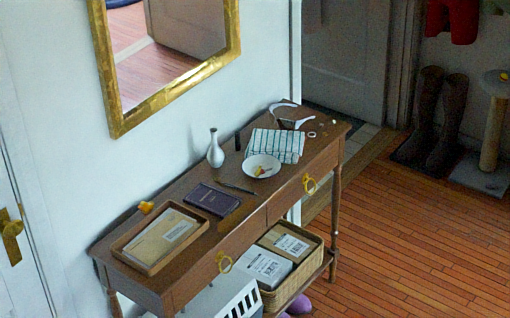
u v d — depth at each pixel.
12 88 1.806
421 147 3.838
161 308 2.184
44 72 1.892
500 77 3.374
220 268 2.308
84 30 1.949
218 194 2.413
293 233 3.038
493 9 3.193
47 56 1.880
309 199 3.618
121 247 2.253
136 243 2.255
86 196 2.196
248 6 2.494
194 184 2.479
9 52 1.777
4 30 1.740
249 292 2.643
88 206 2.219
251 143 2.591
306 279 2.987
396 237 3.393
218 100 2.556
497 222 3.438
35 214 2.028
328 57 4.007
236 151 2.609
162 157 2.423
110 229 2.342
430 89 3.662
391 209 3.539
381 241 3.377
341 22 3.829
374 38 3.755
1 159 1.882
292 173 2.504
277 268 2.863
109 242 2.280
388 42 3.736
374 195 3.622
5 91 1.791
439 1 3.316
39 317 2.218
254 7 2.523
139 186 2.382
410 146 3.812
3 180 1.912
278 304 2.849
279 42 2.728
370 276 3.215
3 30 1.737
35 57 1.849
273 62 2.745
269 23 2.631
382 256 3.304
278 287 2.799
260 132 2.641
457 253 3.296
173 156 2.469
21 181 1.946
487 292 3.109
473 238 3.364
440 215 3.493
